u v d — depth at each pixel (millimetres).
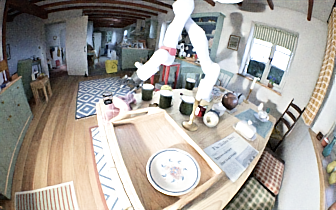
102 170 969
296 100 1108
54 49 3724
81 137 1253
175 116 675
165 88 815
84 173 879
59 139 1106
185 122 612
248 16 1399
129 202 277
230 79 2015
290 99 1198
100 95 2270
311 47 675
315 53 646
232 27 1751
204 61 689
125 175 328
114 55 5676
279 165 689
